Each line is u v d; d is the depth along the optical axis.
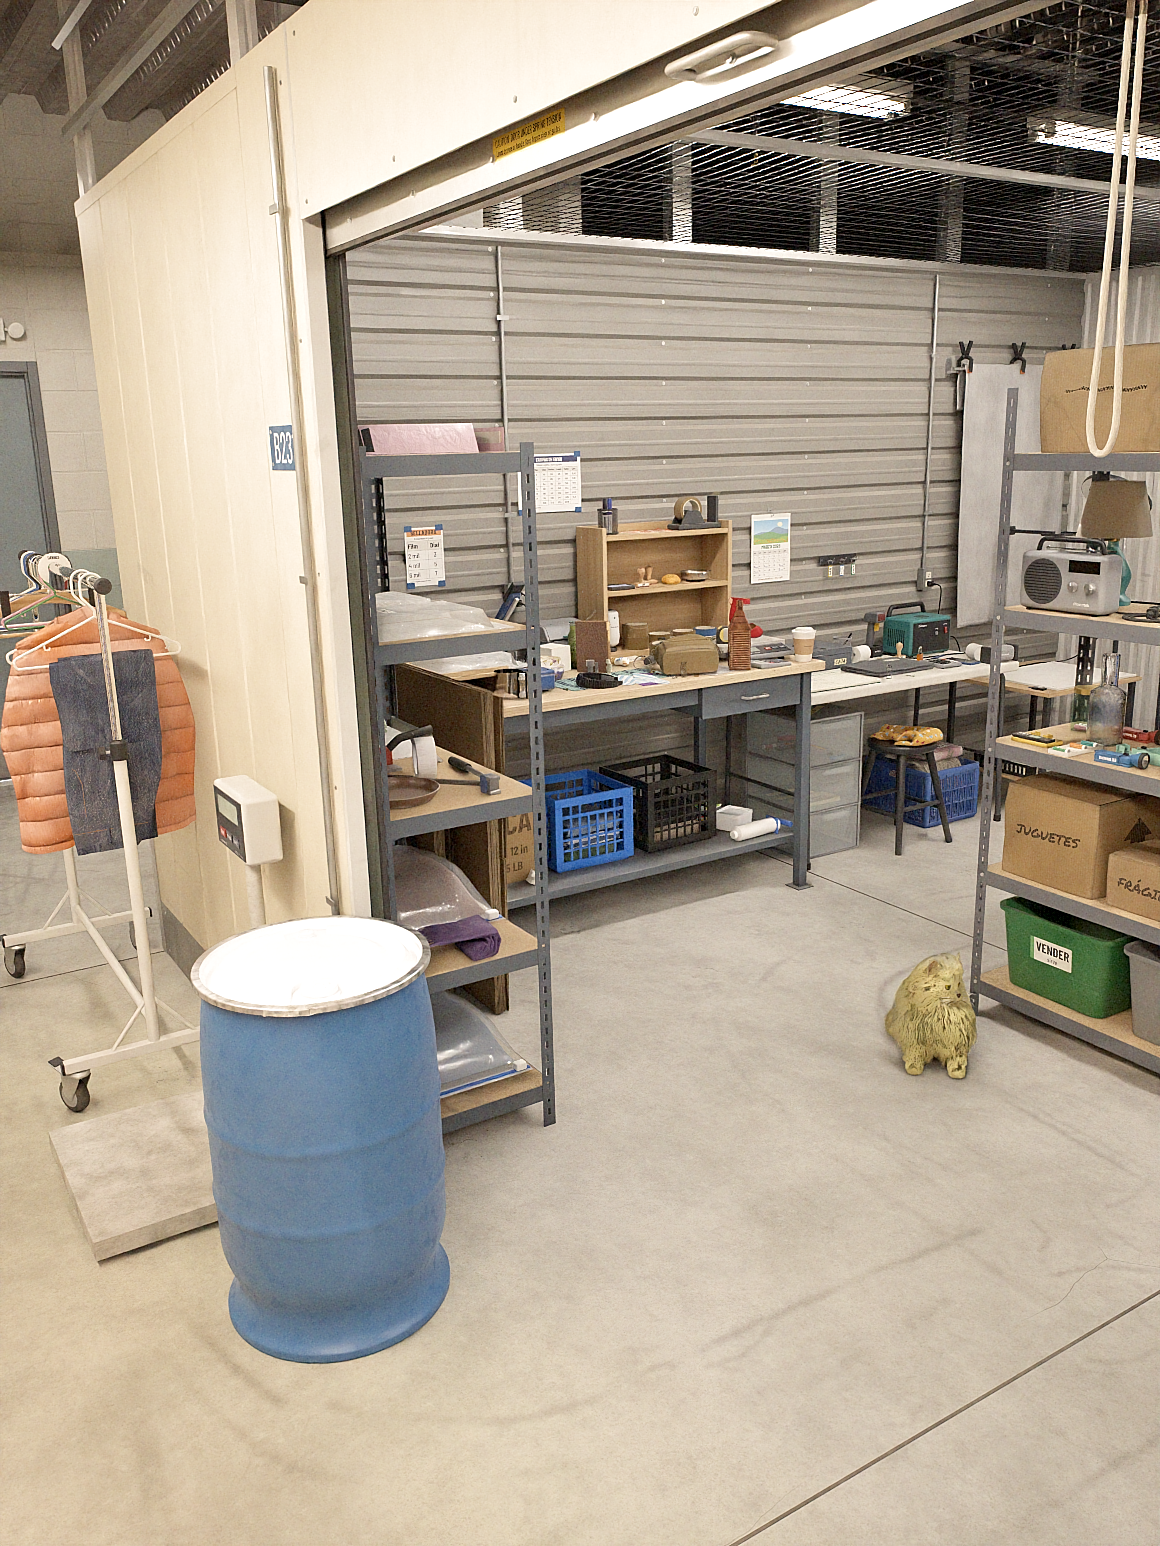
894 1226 2.807
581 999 3.988
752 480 5.304
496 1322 2.531
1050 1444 2.193
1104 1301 2.549
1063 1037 3.661
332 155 2.163
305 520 2.517
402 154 1.941
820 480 5.502
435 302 4.400
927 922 4.547
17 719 3.253
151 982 3.378
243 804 2.847
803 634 4.652
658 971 4.184
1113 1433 2.214
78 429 6.572
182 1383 2.386
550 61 1.562
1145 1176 2.972
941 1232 2.782
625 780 4.787
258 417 2.705
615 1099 3.377
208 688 3.404
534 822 3.033
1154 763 3.286
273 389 2.595
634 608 5.068
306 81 2.207
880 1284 2.617
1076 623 3.291
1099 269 5.941
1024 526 6.155
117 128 6.373
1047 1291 2.583
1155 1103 3.292
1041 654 6.560
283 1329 2.447
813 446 5.440
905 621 5.632
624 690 4.242
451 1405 2.315
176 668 3.448
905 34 1.158
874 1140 3.151
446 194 1.942
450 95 1.786
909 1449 2.190
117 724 3.190
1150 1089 3.362
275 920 3.208
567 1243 2.775
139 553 3.843
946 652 5.764
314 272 2.363
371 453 2.683
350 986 2.346
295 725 2.820
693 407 5.068
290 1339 2.440
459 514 4.639
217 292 2.807
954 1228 2.795
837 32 1.225
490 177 1.823
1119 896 3.355
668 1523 2.052
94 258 3.727
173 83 5.988
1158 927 3.233
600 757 5.188
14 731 3.252
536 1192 2.967
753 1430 2.240
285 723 2.882
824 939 4.416
